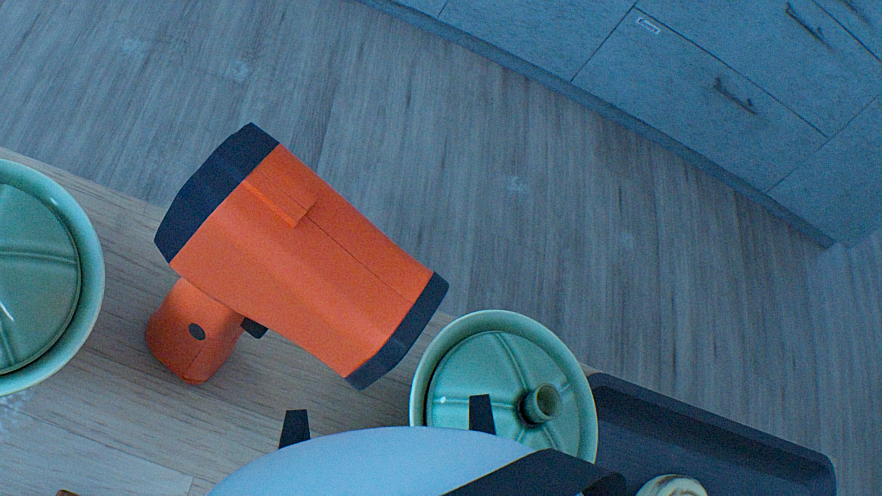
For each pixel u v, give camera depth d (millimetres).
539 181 1675
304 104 1655
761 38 1349
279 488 108
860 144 1399
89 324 318
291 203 249
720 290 1627
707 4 1360
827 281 1745
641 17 1477
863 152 1411
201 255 269
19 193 340
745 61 1421
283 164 259
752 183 1703
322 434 374
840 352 1615
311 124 1631
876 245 1909
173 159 1527
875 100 1275
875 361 1631
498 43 1720
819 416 1486
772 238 1771
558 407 301
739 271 1675
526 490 88
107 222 414
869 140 1372
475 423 130
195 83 1632
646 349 1496
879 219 1540
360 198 1557
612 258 1605
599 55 1618
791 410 1480
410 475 100
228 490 116
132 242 411
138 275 402
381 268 247
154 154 1525
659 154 1821
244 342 393
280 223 248
